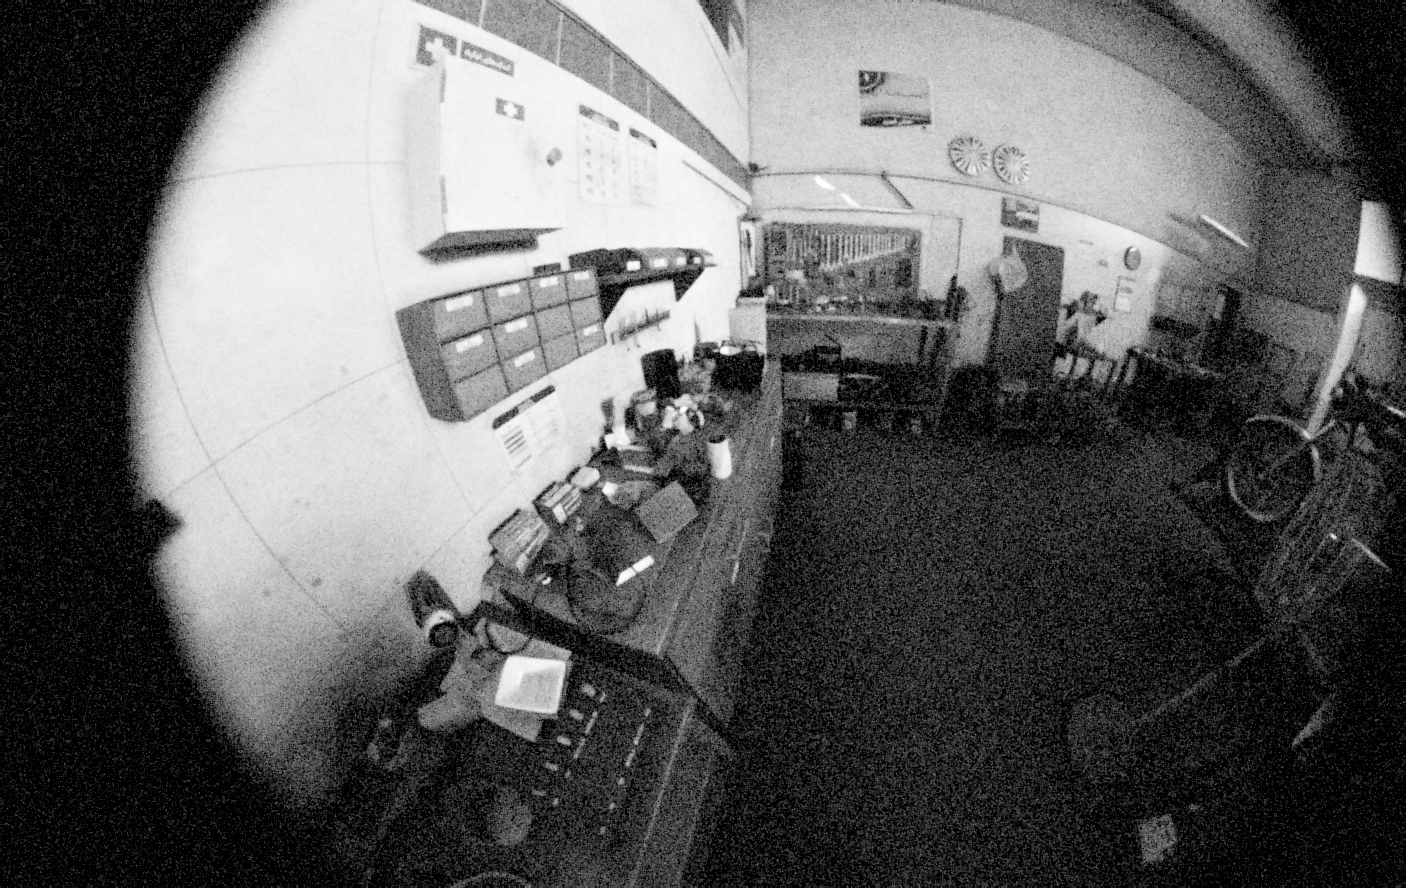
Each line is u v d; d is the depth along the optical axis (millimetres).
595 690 305
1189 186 1314
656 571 518
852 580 1386
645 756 257
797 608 1267
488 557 471
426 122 203
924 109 1929
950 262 2517
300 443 144
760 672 997
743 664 952
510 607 500
